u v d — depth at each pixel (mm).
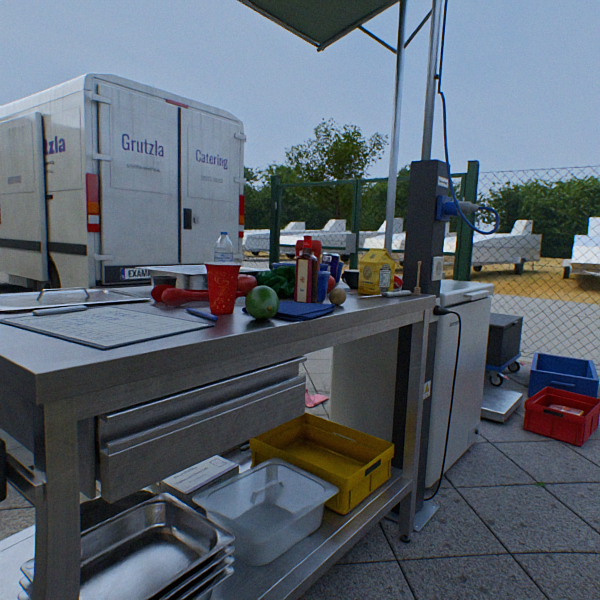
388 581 1366
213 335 747
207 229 5202
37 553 587
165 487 1315
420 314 1409
